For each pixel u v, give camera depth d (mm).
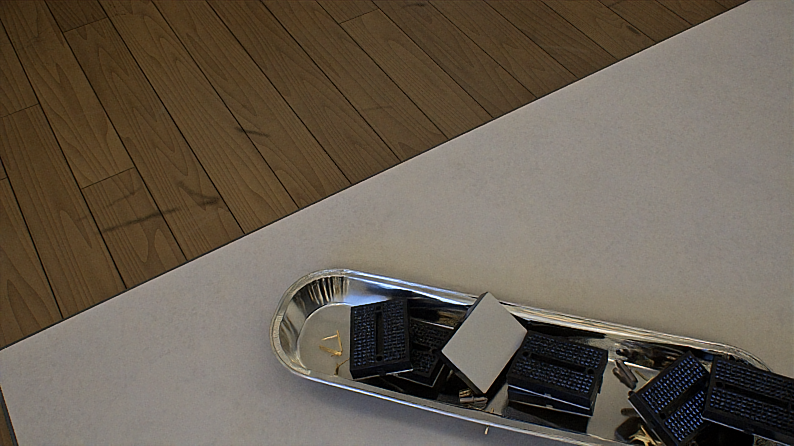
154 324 480
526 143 572
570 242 511
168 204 1540
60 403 448
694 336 462
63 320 485
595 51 1805
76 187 1578
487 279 494
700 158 556
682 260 499
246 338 472
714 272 492
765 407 398
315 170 1587
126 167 1610
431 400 421
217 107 1722
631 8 1908
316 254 512
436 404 419
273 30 1899
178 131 1676
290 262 508
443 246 512
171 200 1546
